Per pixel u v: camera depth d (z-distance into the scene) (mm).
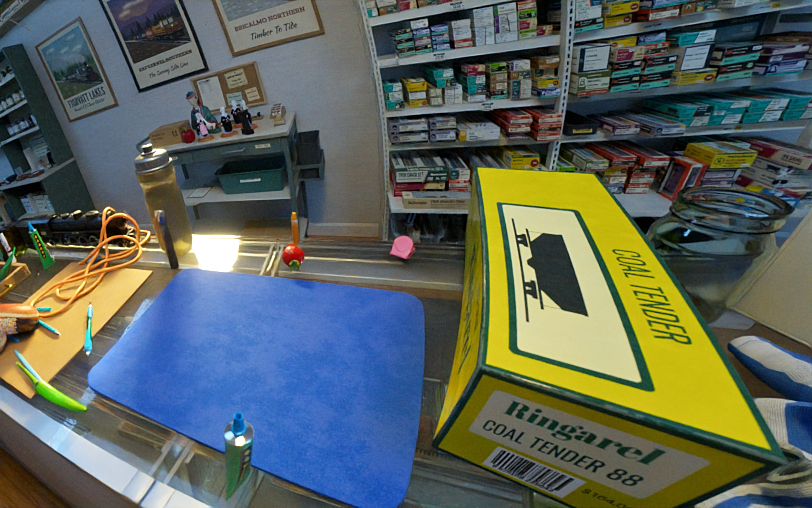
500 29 372
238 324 392
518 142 476
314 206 1647
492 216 152
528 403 65
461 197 701
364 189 1339
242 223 2009
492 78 475
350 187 1405
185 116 2005
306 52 1214
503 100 470
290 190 1349
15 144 3371
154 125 2225
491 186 171
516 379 73
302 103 1390
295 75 1332
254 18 1303
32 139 3235
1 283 799
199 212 2367
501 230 136
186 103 1942
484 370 93
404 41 694
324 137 1392
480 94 537
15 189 3404
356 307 299
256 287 431
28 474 1296
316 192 1594
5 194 3335
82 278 686
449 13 564
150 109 2168
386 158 997
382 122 937
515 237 121
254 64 1460
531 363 69
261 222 1833
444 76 628
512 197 143
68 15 2115
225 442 190
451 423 119
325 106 1297
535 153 427
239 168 1769
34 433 407
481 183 184
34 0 2063
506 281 111
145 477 288
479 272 144
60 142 2881
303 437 225
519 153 485
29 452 645
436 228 1003
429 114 792
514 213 133
